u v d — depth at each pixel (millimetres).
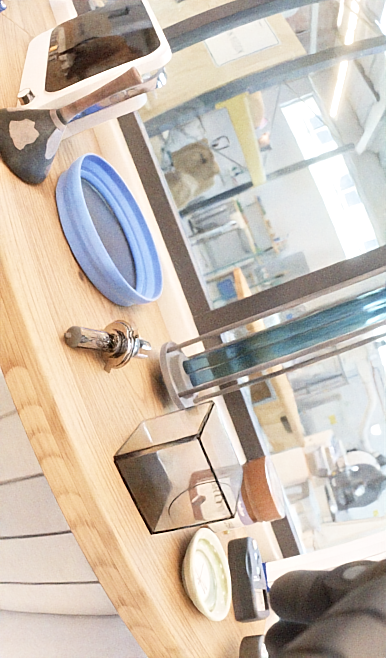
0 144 290
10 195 298
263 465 412
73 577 660
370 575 64
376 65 4793
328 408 7215
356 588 60
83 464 273
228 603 348
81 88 326
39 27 469
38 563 676
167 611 285
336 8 4723
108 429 322
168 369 421
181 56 1799
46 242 331
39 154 313
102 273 371
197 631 312
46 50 386
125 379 385
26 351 273
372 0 3563
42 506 654
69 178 363
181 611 305
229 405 586
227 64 1753
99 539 276
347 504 5768
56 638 603
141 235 523
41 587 685
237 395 582
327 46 5917
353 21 3139
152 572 293
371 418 7348
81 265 371
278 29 1671
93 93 298
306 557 513
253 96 2345
